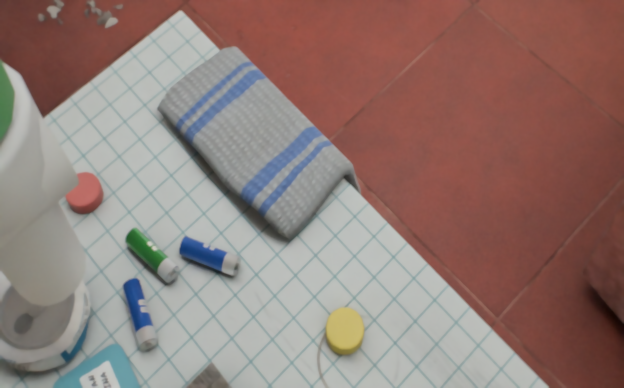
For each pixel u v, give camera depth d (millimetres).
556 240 1452
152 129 689
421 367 590
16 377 596
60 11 1722
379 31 1673
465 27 1671
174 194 660
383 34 1670
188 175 668
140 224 649
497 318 1392
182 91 687
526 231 1462
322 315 610
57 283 154
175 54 724
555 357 1358
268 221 629
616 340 1368
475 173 1518
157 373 594
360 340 589
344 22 1687
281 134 668
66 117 697
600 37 1648
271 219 628
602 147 1534
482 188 1503
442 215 1481
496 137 1551
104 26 1700
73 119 696
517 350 1365
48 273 150
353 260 629
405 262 627
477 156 1534
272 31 1682
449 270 1434
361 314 610
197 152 677
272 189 634
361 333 590
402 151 1544
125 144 683
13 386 593
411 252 631
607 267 1297
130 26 1698
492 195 1496
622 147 1533
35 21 1711
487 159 1530
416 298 614
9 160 119
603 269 1310
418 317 607
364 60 1642
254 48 1664
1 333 585
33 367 582
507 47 1645
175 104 682
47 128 127
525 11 1684
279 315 611
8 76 121
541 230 1462
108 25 1698
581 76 1608
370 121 1576
